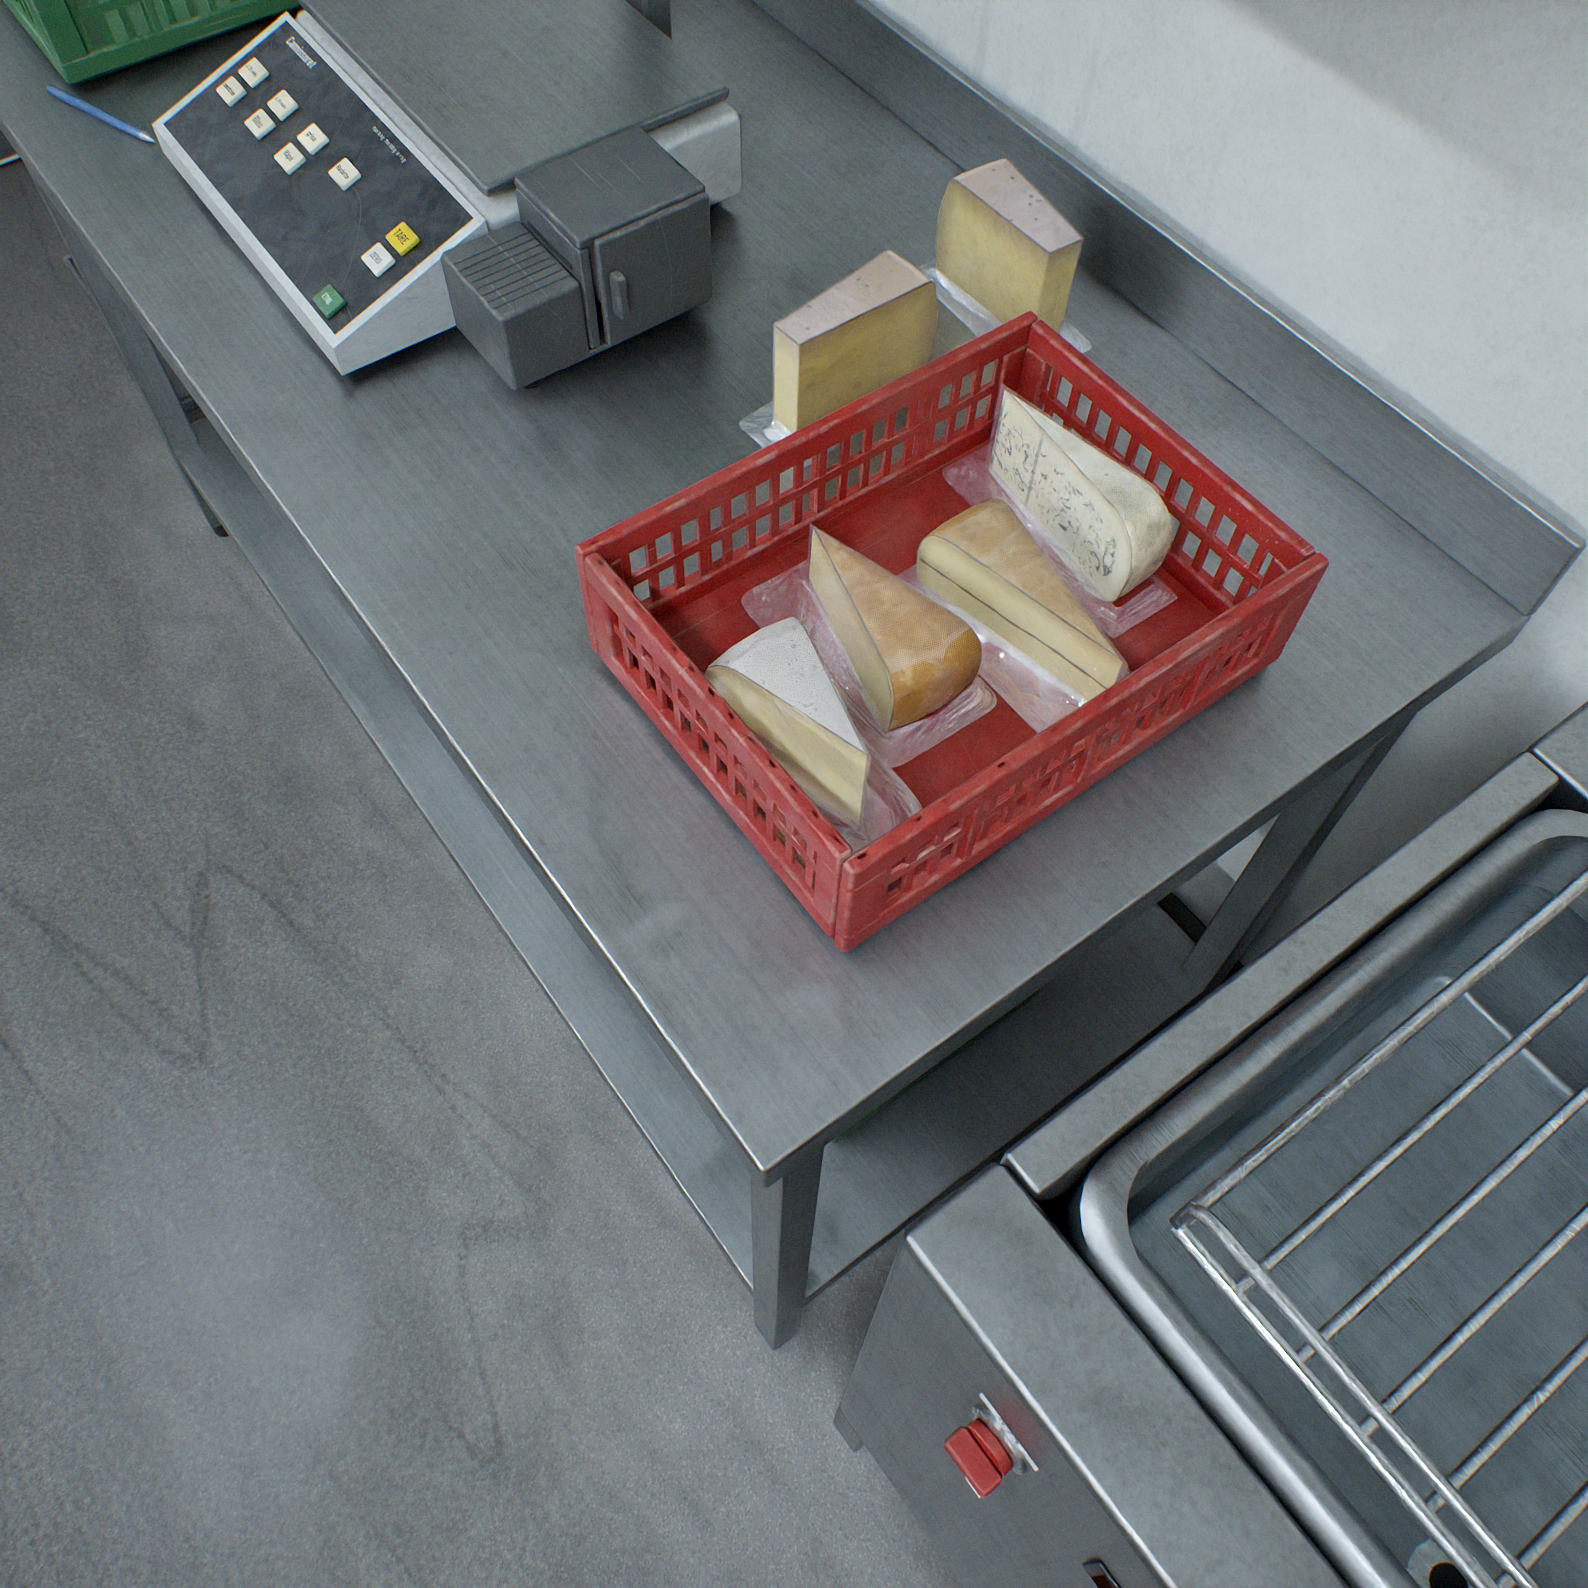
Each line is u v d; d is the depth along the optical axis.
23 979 1.796
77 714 2.012
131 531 2.194
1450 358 1.010
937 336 1.181
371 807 1.941
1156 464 0.986
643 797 0.937
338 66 1.206
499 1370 1.563
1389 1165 0.784
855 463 1.014
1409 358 1.039
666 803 0.935
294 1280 1.609
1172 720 0.943
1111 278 1.211
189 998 1.787
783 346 1.039
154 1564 1.457
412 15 1.214
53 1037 1.756
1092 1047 1.567
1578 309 0.912
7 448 2.281
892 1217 1.464
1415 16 0.901
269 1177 1.670
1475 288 0.965
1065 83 1.182
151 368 1.899
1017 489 1.050
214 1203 1.653
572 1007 1.579
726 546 0.989
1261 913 1.428
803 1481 1.511
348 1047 1.757
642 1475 1.511
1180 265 1.137
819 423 0.957
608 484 1.085
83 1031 1.761
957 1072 1.549
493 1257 1.627
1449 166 0.935
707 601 1.008
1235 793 0.949
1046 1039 1.571
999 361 1.035
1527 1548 0.685
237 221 1.177
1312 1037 0.842
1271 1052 0.830
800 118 1.338
